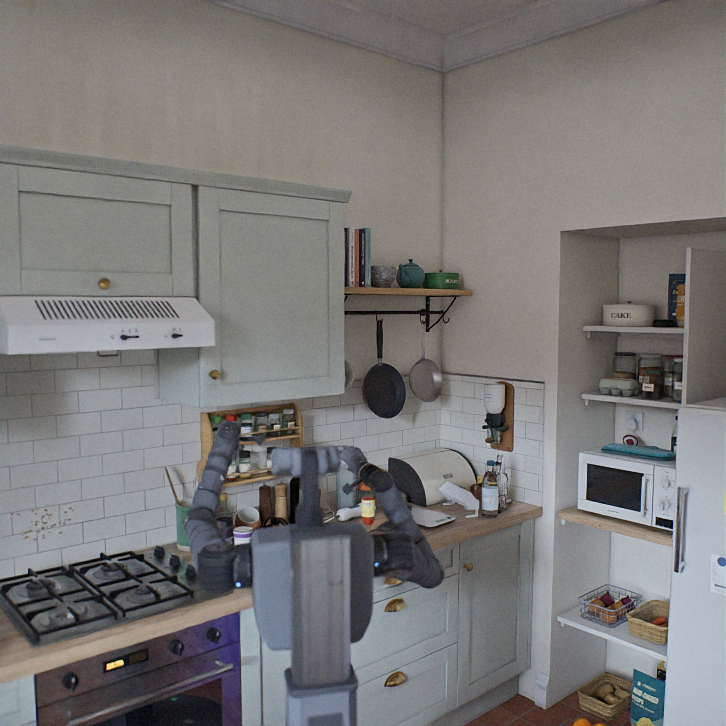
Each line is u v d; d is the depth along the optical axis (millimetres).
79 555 2409
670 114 2594
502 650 3068
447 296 3331
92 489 2427
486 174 3261
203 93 2618
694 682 2459
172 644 2011
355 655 2507
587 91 2847
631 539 3323
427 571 1986
